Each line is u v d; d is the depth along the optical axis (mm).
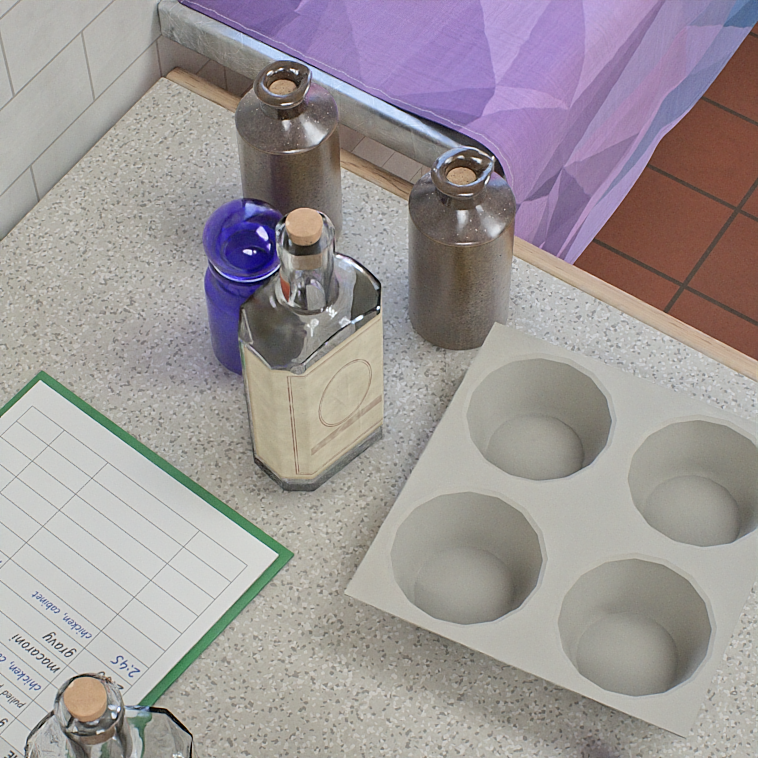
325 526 1245
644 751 1151
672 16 1513
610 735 1157
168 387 1308
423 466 1213
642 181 2562
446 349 1321
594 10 1423
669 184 2558
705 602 1156
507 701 1172
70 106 1416
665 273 2474
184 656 1191
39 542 1237
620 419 1229
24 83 1348
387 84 1391
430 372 1311
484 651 1139
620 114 1505
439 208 1227
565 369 1260
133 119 1446
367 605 1212
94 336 1334
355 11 1434
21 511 1250
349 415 1223
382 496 1257
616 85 1467
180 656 1189
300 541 1239
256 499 1257
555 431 1280
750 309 2439
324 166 1296
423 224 1231
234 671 1188
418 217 1234
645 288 2461
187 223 1388
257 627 1205
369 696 1176
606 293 1345
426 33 1420
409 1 1439
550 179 1436
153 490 1257
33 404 1297
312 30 1423
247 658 1193
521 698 1173
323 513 1250
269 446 1227
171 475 1265
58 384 1308
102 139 1436
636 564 1177
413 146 1381
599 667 1182
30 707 1171
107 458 1272
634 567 1180
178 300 1349
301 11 1435
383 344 1324
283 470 1236
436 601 1211
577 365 1254
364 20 1428
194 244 1377
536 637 1144
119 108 1479
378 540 1183
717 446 1240
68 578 1221
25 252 1377
